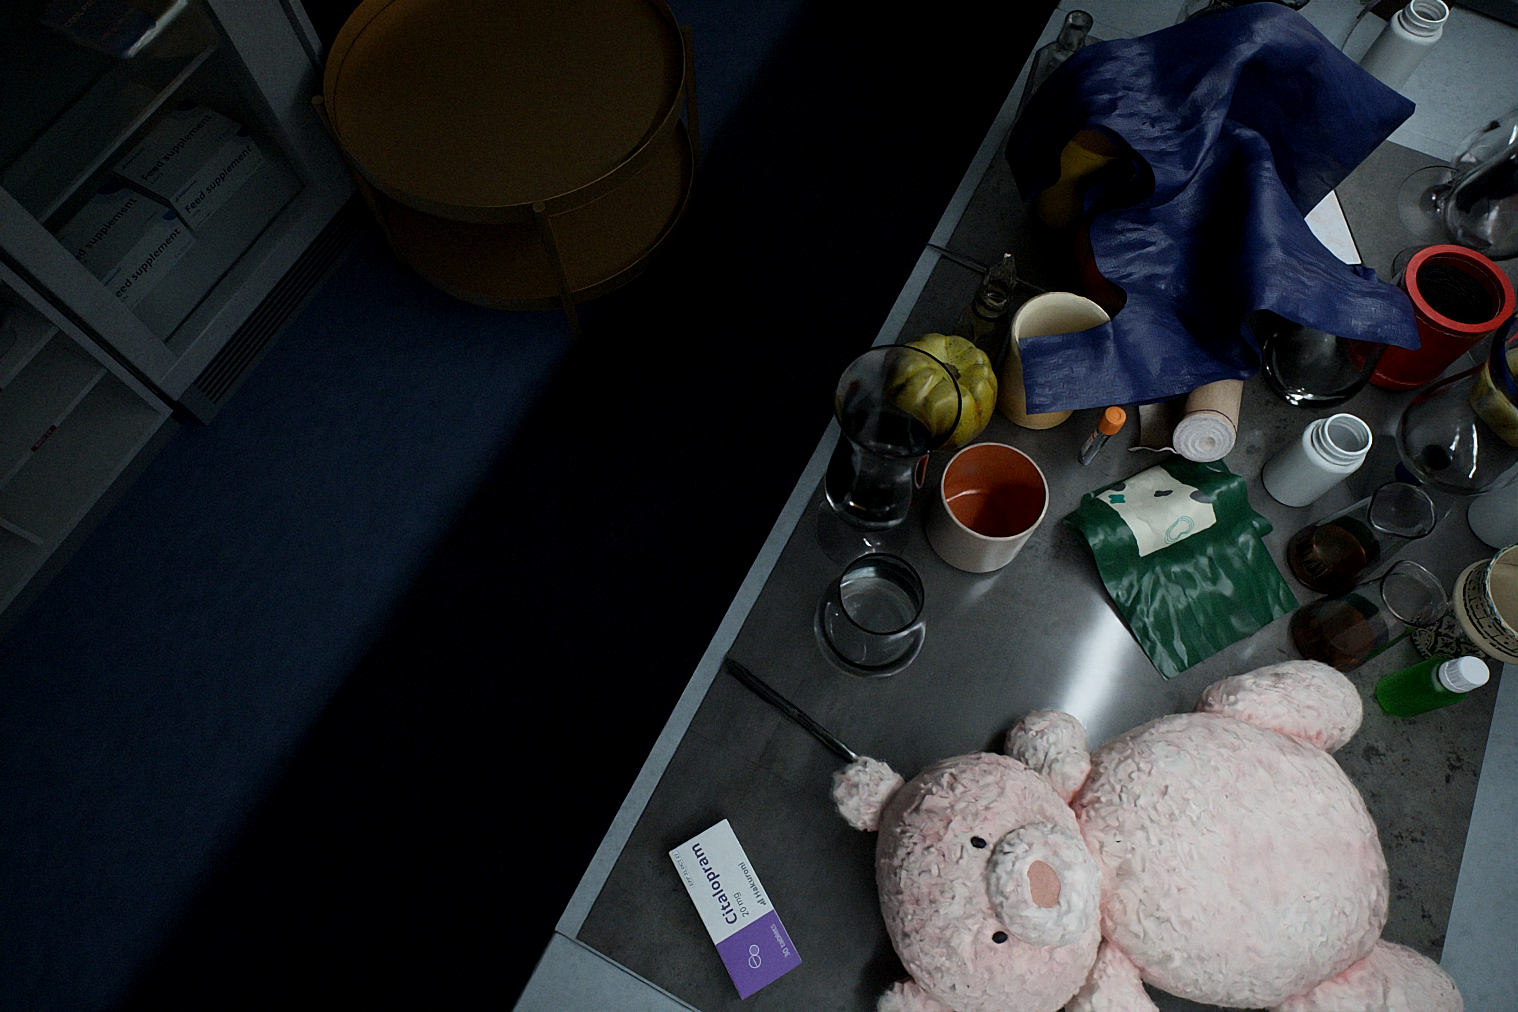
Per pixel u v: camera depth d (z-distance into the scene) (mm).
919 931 585
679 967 660
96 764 1590
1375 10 1013
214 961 1476
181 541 1743
